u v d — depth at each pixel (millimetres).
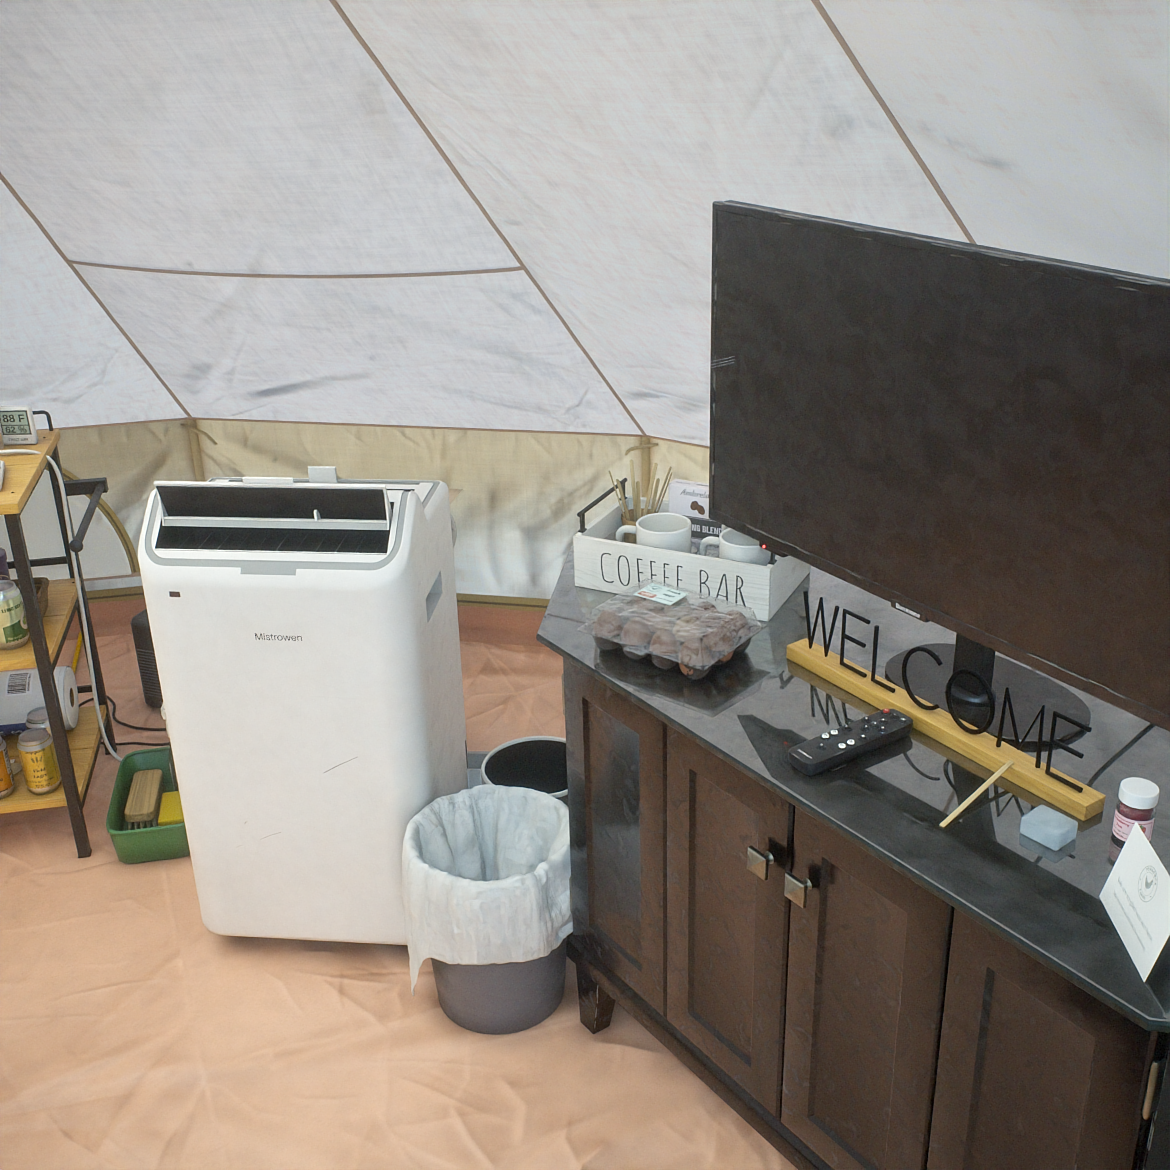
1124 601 1320
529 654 3467
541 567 3449
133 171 2292
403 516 2122
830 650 1854
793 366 1629
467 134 2054
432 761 2293
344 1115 2089
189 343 2973
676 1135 2036
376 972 2384
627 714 1846
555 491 3356
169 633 2157
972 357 1399
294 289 2636
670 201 2005
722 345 1730
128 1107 2115
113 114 2132
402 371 2978
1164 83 1219
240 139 2161
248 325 2824
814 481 1650
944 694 1719
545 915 2109
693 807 1780
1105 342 1264
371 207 2327
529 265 2471
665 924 1920
